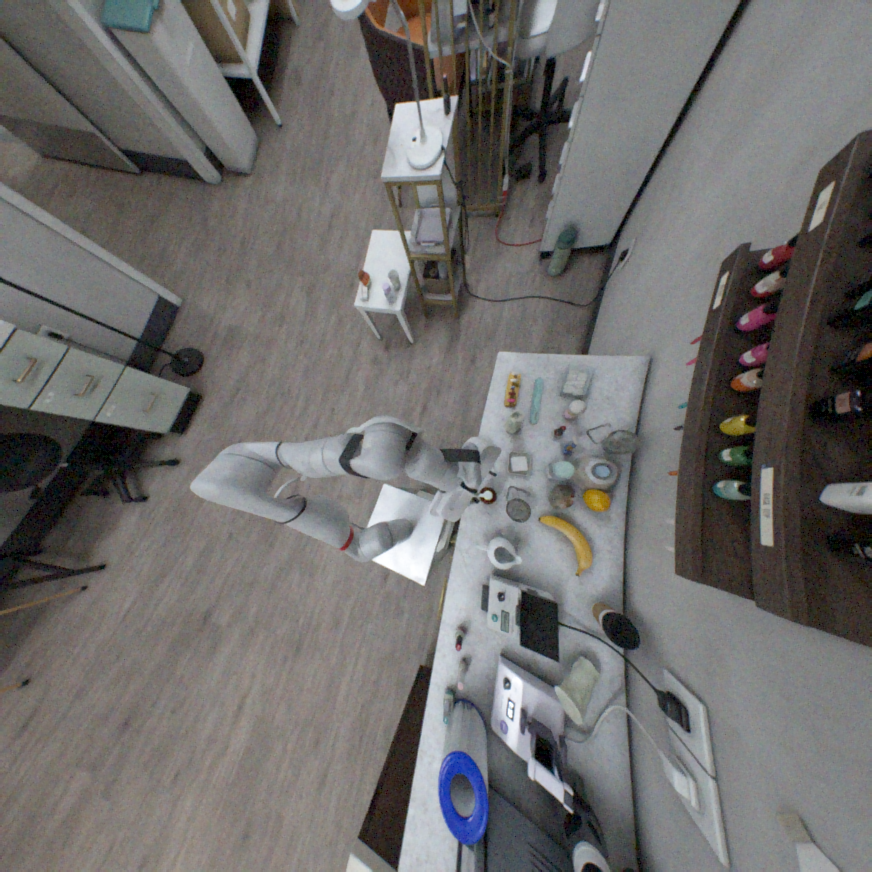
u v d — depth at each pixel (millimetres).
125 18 2197
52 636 2055
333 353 2171
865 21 637
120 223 2915
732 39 1168
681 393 698
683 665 571
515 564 813
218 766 1662
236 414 2225
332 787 1521
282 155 2705
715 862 520
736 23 1188
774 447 355
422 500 1070
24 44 2464
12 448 1816
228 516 2017
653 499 700
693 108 1287
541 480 849
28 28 2366
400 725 1134
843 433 356
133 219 2898
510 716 708
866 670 365
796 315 383
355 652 1618
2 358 1609
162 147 2712
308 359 2209
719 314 500
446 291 1830
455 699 782
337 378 2109
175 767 1711
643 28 1186
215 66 2482
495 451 516
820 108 645
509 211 2073
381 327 2125
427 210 1597
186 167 2782
